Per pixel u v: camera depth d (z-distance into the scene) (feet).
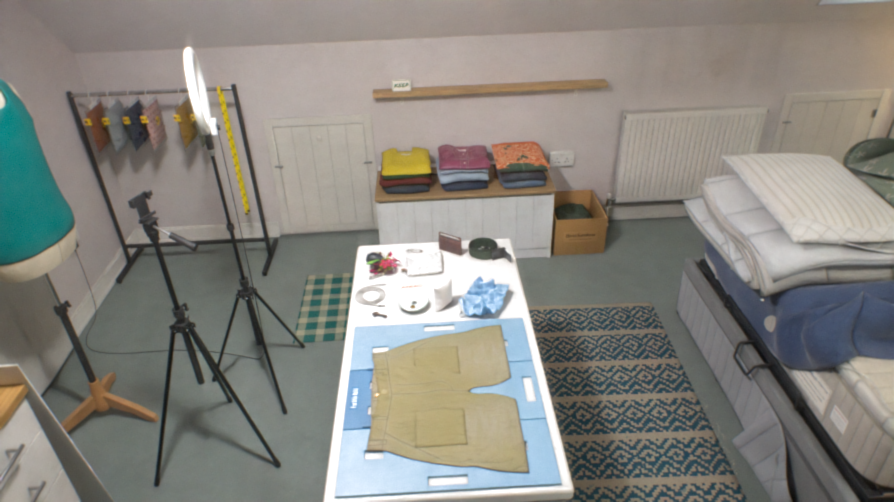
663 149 12.479
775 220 8.017
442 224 11.879
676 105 12.306
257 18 10.550
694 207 9.410
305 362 10.063
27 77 9.912
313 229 13.379
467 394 5.985
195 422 9.073
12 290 8.866
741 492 7.807
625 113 12.113
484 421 5.691
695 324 9.990
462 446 5.463
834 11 11.301
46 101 10.375
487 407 5.833
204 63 11.481
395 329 6.845
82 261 11.191
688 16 11.194
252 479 8.213
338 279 11.977
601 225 12.114
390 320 7.016
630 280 11.650
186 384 9.732
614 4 10.715
